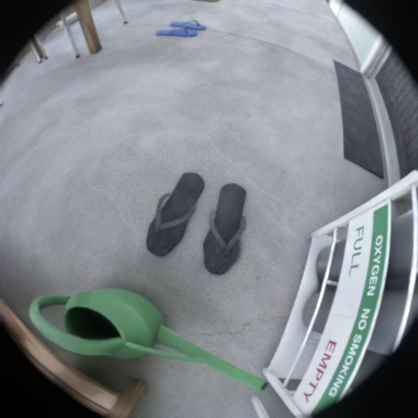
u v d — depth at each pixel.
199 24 0.991
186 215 0.539
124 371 0.410
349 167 0.653
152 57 0.852
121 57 0.865
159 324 0.419
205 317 0.483
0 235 0.522
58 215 0.564
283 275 0.524
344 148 0.680
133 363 0.423
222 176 0.622
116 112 0.712
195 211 0.583
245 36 0.961
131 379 0.402
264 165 0.639
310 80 0.825
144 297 0.496
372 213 0.294
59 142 0.666
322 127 0.713
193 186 0.593
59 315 0.453
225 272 0.514
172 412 0.363
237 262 0.536
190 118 0.699
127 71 0.811
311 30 1.123
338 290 0.316
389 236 0.229
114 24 1.085
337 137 0.700
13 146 0.669
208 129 0.682
